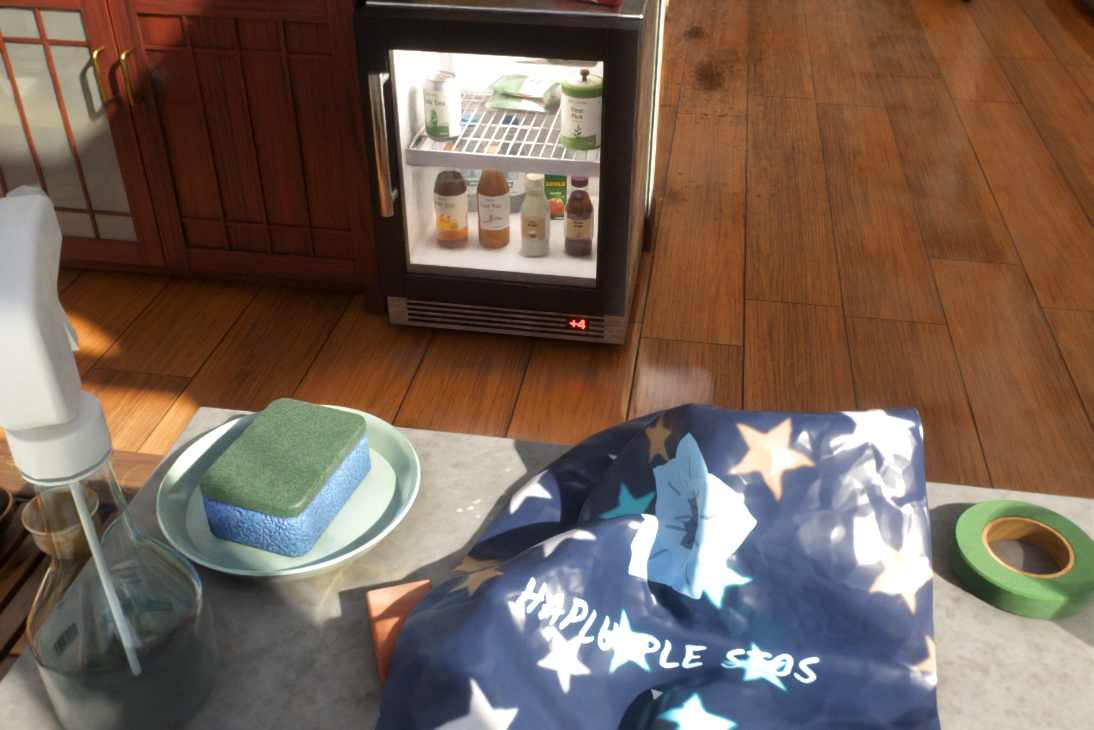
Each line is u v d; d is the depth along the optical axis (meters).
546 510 0.538
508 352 2.033
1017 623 0.486
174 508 0.533
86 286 2.231
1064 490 1.710
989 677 0.461
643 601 0.480
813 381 1.958
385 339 2.068
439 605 0.444
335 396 1.912
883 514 0.456
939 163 2.776
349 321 2.122
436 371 1.979
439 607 0.442
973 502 0.555
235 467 0.517
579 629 0.451
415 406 1.889
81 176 2.045
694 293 2.219
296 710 0.445
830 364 2.004
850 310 2.166
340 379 1.956
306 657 0.468
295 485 0.506
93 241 2.124
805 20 3.810
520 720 0.413
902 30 3.718
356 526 0.532
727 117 3.035
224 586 0.503
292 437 0.536
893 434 0.464
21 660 0.466
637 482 0.518
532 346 2.050
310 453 0.526
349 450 0.535
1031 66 3.410
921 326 2.117
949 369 1.992
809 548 0.451
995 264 2.328
